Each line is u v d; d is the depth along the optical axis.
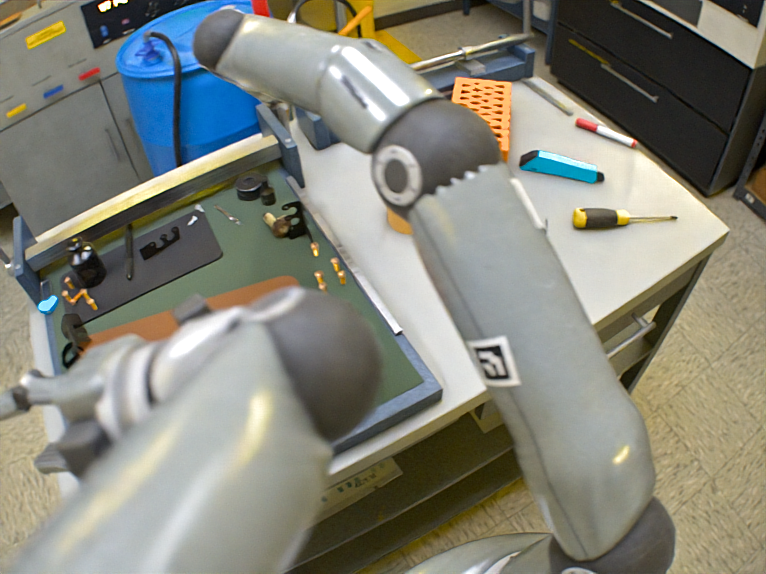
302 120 1.082
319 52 0.401
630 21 2.075
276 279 0.833
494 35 3.196
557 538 0.370
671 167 2.350
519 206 0.361
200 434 0.160
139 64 1.427
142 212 0.903
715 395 1.640
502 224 0.352
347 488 1.039
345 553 1.250
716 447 1.524
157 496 0.136
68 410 0.264
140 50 1.386
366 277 0.873
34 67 1.677
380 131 0.373
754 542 1.301
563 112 1.130
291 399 0.196
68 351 0.771
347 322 0.234
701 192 2.238
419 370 0.730
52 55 1.691
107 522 0.124
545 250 0.361
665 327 1.127
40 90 1.756
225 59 0.476
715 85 1.836
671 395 1.660
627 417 0.351
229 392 0.179
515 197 0.362
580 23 2.358
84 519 0.124
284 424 0.181
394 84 0.375
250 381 0.186
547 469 0.354
